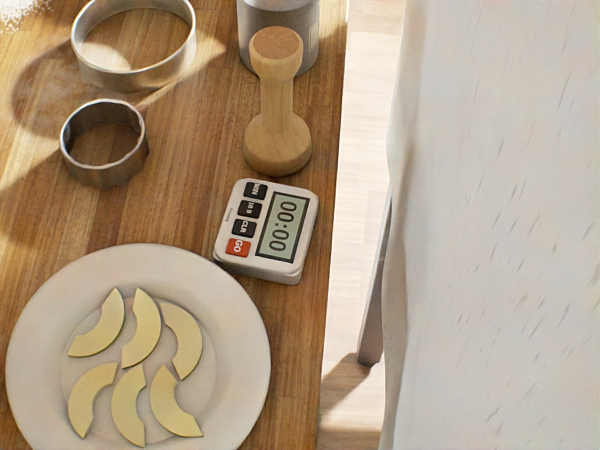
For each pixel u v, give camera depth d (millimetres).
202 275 598
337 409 1501
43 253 625
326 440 1470
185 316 589
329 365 1547
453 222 400
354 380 1531
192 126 689
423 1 616
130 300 599
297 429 555
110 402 558
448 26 445
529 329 235
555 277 213
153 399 555
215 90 709
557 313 209
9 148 677
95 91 709
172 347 580
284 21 651
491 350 282
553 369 209
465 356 325
